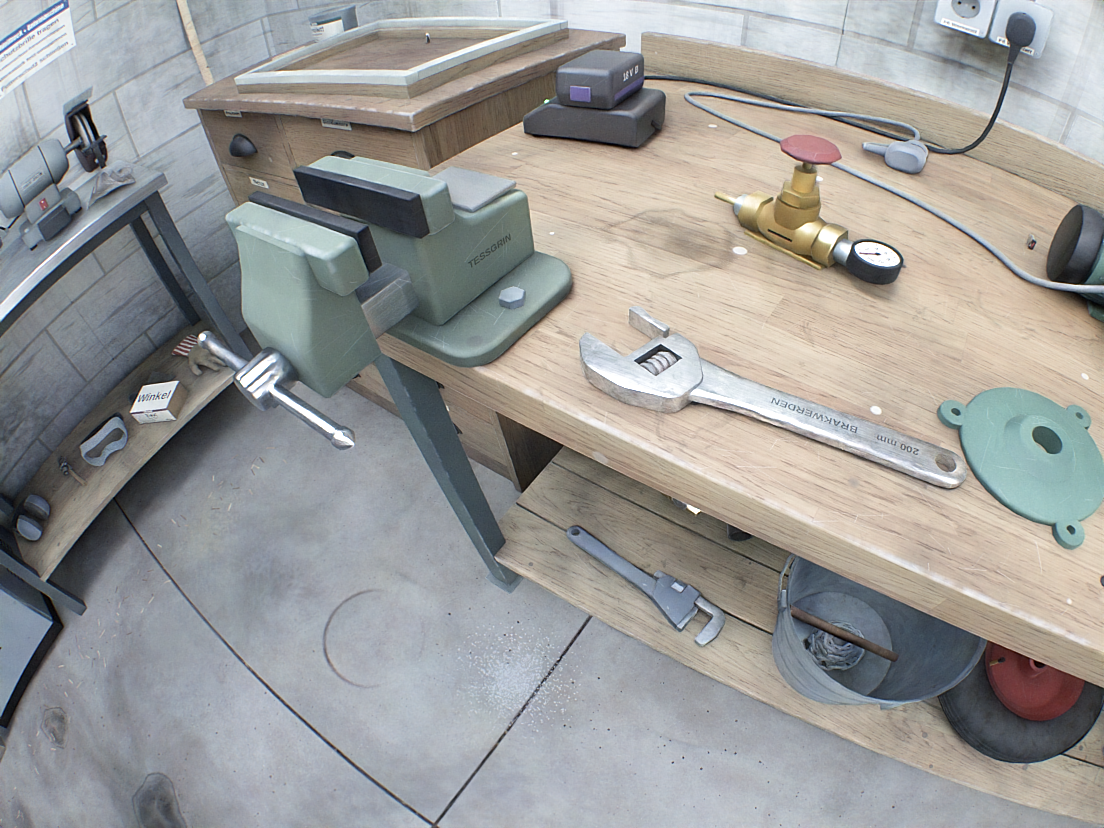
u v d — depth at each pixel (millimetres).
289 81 633
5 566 721
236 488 1270
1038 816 814
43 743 701
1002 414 354
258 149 797
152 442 1116
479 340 371
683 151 602
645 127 597
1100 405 375
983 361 399
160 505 1219
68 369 1091
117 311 1190
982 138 612
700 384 354
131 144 992
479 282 390
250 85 673
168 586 1078
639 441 342
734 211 485
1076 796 704
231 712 915
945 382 383
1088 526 306
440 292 359
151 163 1082
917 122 670
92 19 630
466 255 364
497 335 375
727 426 351
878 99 674
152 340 1344
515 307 392
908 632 883
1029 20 465
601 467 1161
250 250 272
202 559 1137
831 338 406
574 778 915
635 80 582
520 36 676
